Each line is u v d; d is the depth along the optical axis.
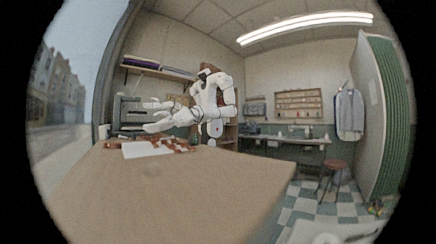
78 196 0.063
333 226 0.113
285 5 0.986
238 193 0.201
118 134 0.715
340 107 1.042
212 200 0.178
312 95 1.716
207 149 0.578
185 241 0.082
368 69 0.526
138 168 0.269
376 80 0.407
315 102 1.723
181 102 1.649
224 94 0.914
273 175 0.270
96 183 0.130
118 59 0.945
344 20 0.501
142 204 0.133
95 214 0.060
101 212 0.072
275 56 2.278
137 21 0.996
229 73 2.442
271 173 0.283
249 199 0.178
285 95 2.125
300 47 1.832
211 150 0.560
